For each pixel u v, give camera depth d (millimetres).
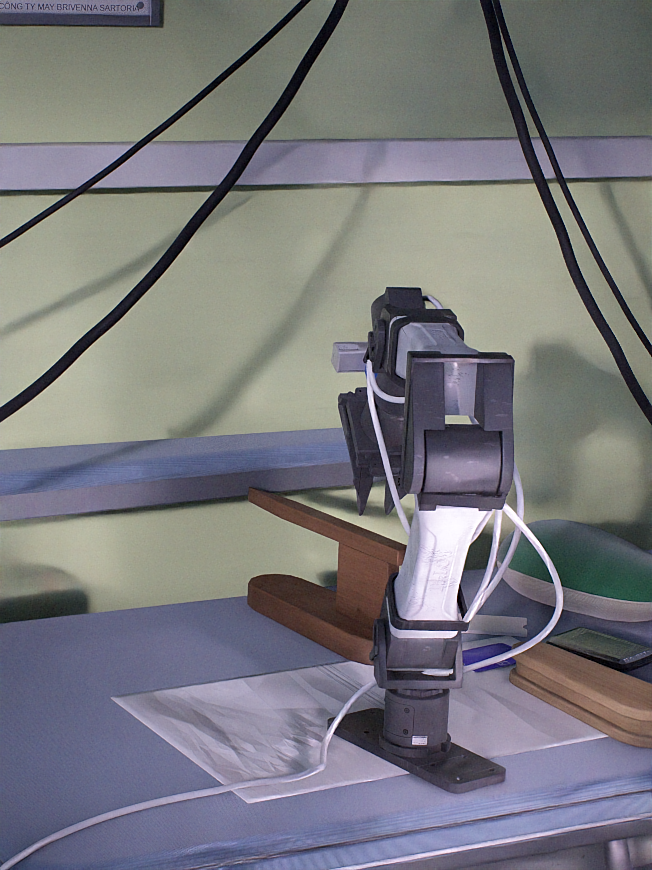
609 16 2881
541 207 2901
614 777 2163
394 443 2313
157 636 2506
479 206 2858
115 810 2013
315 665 2427
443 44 2779
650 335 3029
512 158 2823
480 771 2125
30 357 2623
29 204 2579
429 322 2134
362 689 2201
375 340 2212
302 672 2404
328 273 2780
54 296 2620
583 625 2610
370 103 2752
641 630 2601
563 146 2853
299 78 2396
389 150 2739
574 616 2641
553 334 2956
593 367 2998
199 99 2390
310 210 2748
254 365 2762
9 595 2682
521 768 2171
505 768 2135
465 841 2090
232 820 2020
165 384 2712
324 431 2754
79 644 2468
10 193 2566
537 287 2927
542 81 2858
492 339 2913
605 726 2259
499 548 2734
